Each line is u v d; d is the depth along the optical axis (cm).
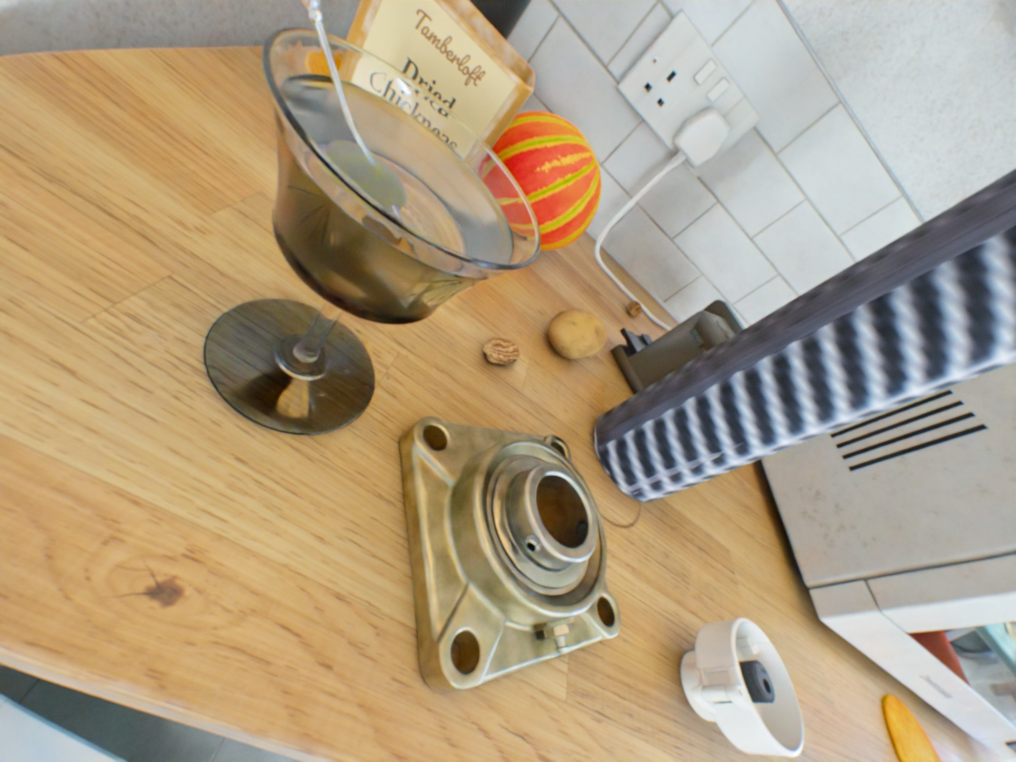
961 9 41.4
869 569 38.0
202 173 21.8
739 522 42.1
